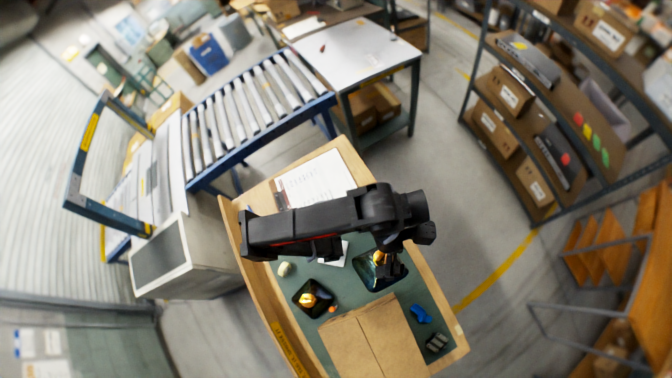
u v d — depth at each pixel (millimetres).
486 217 1374
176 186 1093
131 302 1478
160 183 1153
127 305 1382
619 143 364
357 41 1161
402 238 433
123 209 1220
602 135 437
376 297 677
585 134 494
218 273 1020
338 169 889
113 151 2195
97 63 2164
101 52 2240
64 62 1239
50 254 754
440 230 1462
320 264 771
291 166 954
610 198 804
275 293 769
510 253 1195
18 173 579
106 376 652
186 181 1140
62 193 1107
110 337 975
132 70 3243
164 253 889
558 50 1301
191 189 1094
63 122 1245
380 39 1126
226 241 1241
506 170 1349
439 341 525
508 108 1097
